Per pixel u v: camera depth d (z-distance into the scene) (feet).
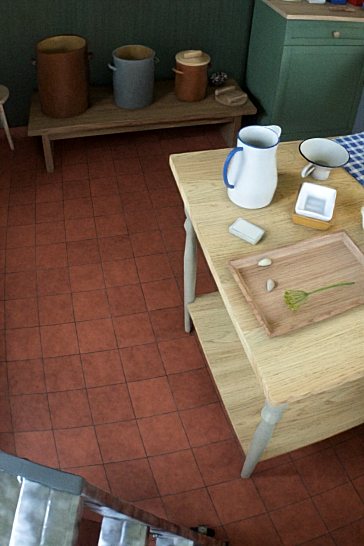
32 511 1.445
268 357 2.446
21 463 1.621
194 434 4.161
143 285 5.837
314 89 8.452
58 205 6.863
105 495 1.774
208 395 4.609
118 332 5.139
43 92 6.916
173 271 6.129
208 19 8.507
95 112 7.503
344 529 3.289
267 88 8.478
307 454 4.081
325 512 3.472
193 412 4.394
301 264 3.075
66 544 1.341
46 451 3.597
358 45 8.246
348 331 2.657
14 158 7.687
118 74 7.387
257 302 2.754
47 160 7.354
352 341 2.593
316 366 2.421
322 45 7.930
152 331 5.244
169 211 7.154
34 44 7.422
